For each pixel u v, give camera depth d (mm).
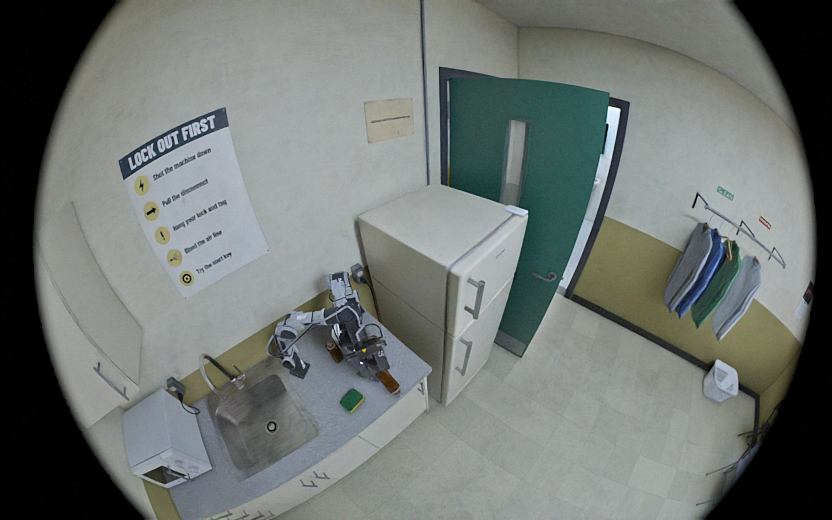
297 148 790
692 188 1012
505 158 1238
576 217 1066
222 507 259
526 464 1092
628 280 1756
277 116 676
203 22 281
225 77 464
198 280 635
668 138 1036
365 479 1065
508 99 1021
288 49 572
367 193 1134
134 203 357
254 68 524
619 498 573
